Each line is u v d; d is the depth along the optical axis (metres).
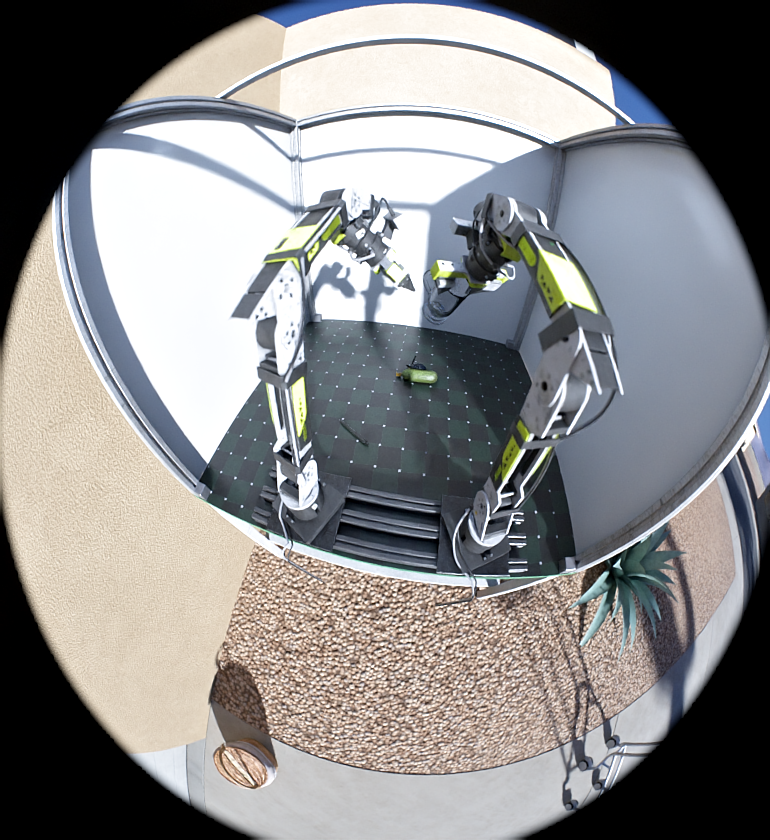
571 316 0.168
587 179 0.317
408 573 0.949
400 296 1.100
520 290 0.923
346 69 0.281
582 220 0.432
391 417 0.785
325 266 1.031
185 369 0.495
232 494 0.580
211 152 0.254
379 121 0.481
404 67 0.271
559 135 0.341
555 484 0.622
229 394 0.719
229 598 0.896
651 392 0.278
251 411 0.791
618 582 0.808
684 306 0.141
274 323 0.273
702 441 0.126
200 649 0.579
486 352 1.077
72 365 0.161
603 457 0.444
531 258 0.206
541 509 0.573
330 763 0.398
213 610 0.750
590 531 0.438
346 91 0.396
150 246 0.249
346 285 1.098
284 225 0.766
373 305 1.160
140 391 0.344
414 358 0.932
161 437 0.431
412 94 0.400
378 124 0.493
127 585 0.311
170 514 0.582
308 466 0.443
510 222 0.223
